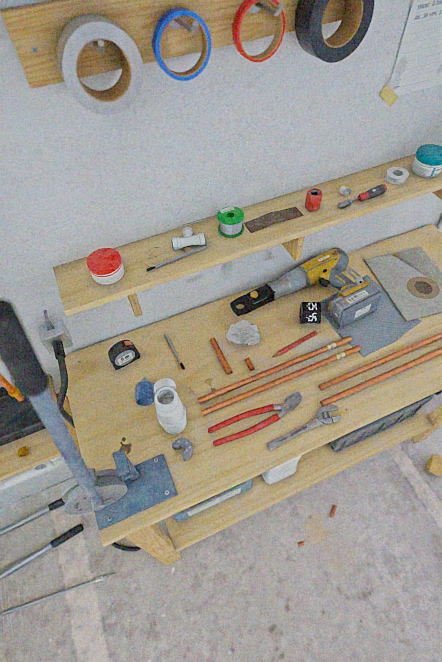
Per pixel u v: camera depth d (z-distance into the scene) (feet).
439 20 2.670
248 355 3.553
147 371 3.499
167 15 1.935
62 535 5.226
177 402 2.840
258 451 3.051
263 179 3.086
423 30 2.677
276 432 3.132
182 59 2.224
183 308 3.874
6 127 2.128
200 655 4.543
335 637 4.588
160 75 2.240
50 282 3.003
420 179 3.332
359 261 4.164
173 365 3.524
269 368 3.467
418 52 2.789
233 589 4.896
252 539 5.205
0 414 3.558
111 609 4.828
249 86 2.493
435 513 5.297
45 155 2.312
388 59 2.743
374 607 4.736
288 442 3.082
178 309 3.854
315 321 3.603
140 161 2.573
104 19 1.818
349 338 3.555
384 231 4.269
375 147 3.307
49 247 2.776
